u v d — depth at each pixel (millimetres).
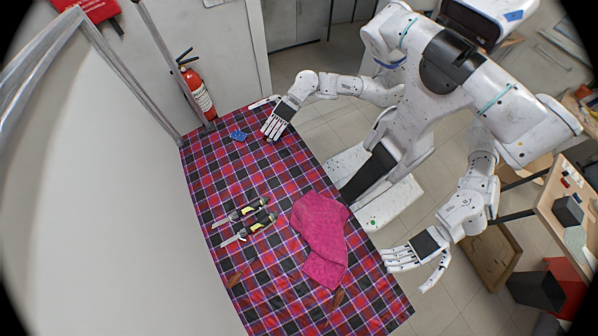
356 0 2384
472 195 338
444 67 293
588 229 513
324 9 1933
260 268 561
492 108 248
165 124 666
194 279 398
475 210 312
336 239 567
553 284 784
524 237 1185
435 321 980
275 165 721
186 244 456
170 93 825
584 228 520
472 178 379
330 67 2114
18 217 108
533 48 1281
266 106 856
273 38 2004
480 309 977
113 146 315
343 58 2216
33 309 90
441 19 937
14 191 111
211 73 871
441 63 294
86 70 281
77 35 268
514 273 1035
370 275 546
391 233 1280
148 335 190
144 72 663
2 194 100
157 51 629
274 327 480
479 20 187
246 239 602
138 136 441
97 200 225
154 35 384
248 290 530
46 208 140
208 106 918
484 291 1031
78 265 151
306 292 529
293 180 694
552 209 565
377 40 406
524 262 1089
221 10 635
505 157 267
